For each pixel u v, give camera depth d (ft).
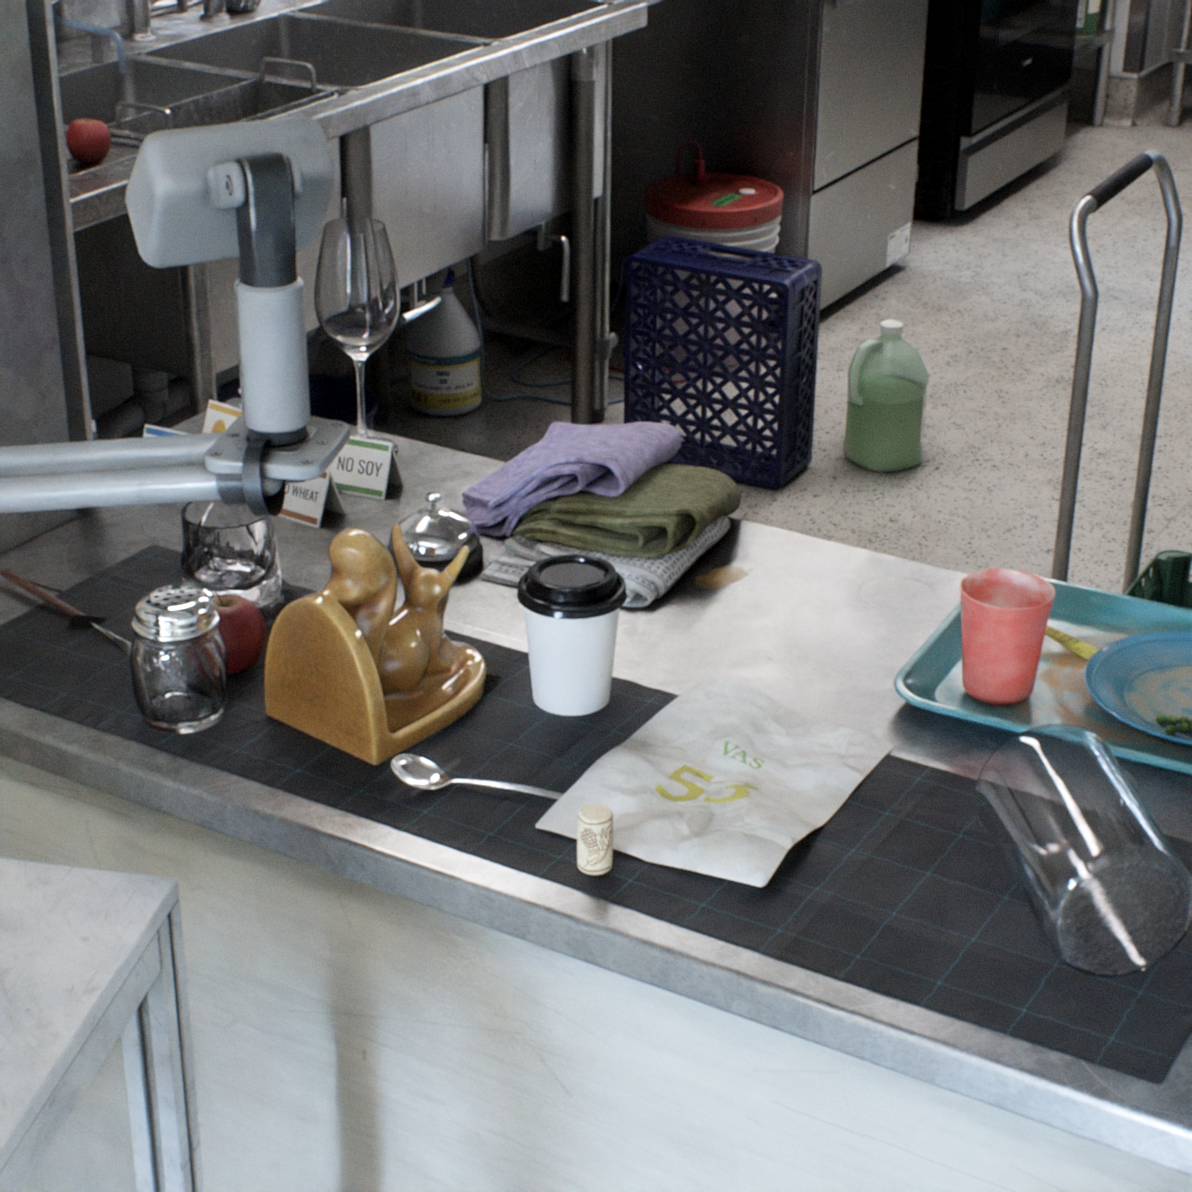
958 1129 5.455
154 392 12.208
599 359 15.457
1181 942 4.871
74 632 6.136
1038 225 20.037
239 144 3.559
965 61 19.328
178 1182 5.650
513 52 12.631
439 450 7.334
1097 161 21.980
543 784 5.434
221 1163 7.018
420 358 15.620
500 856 5.154
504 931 5.059
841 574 6.520
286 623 5.541
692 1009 5.754
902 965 4.786
